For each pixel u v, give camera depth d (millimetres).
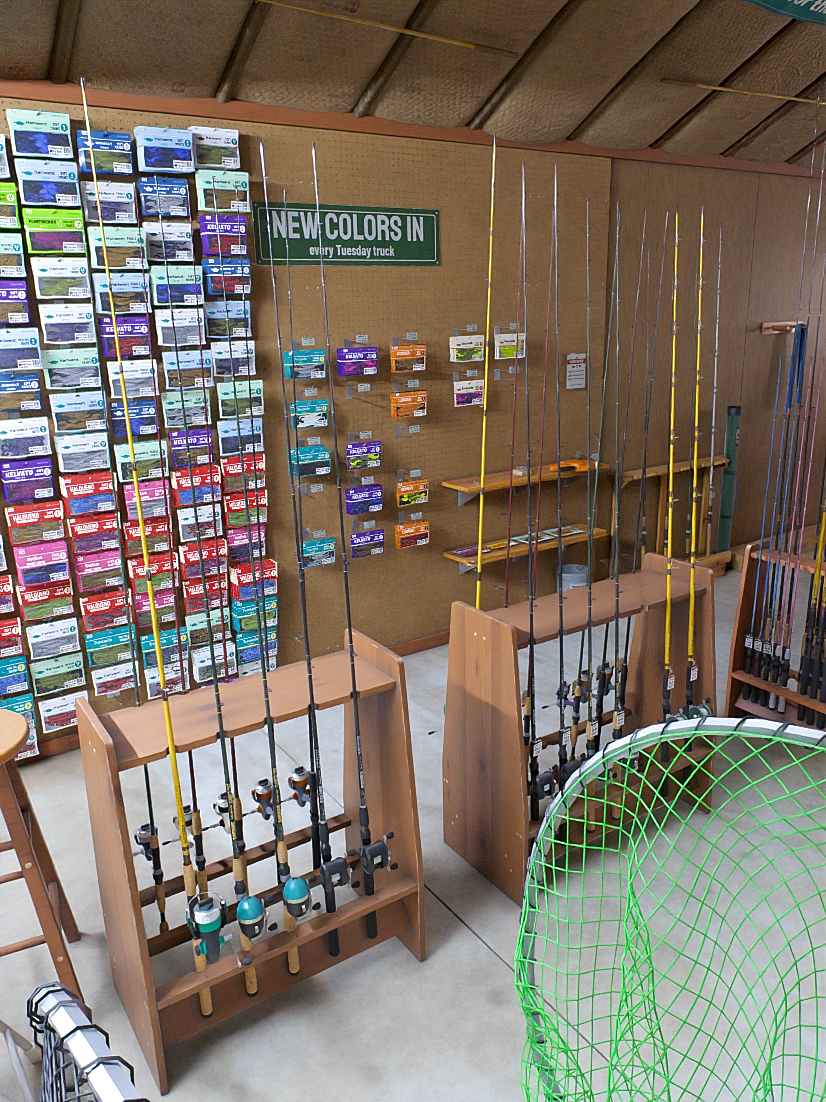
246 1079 1937
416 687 3903
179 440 3294
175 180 3100
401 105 3489
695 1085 1894
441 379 4011
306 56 3069
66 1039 361
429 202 3762
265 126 3289
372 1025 2074
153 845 2115
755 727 579
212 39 2856
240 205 3167
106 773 1744
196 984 1886
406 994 2165
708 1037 2017
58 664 3251
